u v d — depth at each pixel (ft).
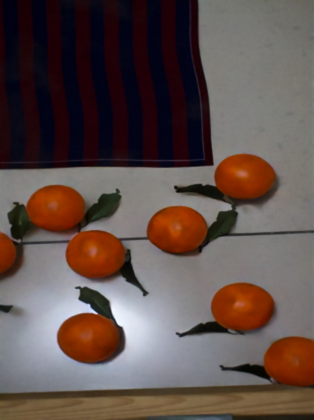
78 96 3.494
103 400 1.742
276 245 3.290
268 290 3.243
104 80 3.508
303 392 1.727
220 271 3.273
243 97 3.467
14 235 3.249
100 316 3.100
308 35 3.528
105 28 3.573
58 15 3.602
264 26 3.550
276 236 3.300
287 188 3.351
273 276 3.257
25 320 3.260
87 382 3.183
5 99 3.507
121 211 3.360
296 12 3.560
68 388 3.180
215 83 3.490
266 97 3.461
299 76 3.479
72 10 3.605
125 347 3.212
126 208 3.362
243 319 3.021
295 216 3.318
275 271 3.262
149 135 3.431
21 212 3.228
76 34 3.573
